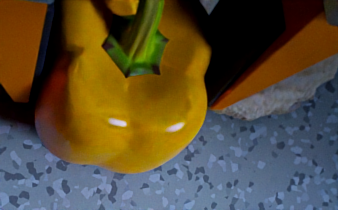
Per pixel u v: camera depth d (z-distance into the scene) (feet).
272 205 0.557
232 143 0.544
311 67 0.500
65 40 0.312
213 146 0.539
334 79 0.570
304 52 0.314
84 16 0.315
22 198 0.493
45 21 0.268
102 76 0.317
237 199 0.547
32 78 0.316
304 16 0.284
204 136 0.537
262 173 0.554
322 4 0.271
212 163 0.540
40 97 0.344
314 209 0.569
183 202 0.533
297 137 0.562
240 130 0.546
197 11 0.346
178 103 0.327
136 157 0.356
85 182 0.507
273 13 0.301
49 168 0.499
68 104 0.309
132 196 0.519
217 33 0.369
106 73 0.322
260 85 0.357
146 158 0.355
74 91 0.306
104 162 0.378
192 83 0.335
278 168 0.558
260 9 0.315
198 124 0.341
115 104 0.315
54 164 0.500
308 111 0.564
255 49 0.320
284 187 0.560
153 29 0.309
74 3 0.316
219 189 0.542
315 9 0.275
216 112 0.503
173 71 0.337
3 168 0.488
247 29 0.329
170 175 0.529
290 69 0.336
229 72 0.352
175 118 0.325
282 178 0.559
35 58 0.292
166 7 0.342
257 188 0.553
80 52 0.309
